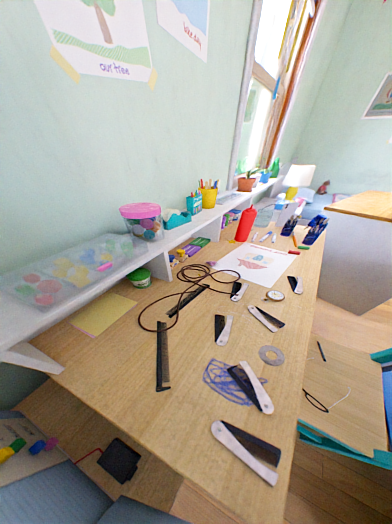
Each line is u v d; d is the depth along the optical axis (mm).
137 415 283
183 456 246
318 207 1822
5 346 231
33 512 232
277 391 309
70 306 287
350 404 513
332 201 1978
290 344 381
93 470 365
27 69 245
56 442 362
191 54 440
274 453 245
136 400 300
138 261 382
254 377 324
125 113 375
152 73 382
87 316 443
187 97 488
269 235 814
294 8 901
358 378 569
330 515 576
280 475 231
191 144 587
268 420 277
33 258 354
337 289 1229
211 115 604
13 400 464
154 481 352
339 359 619
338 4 1137
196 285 540
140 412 286
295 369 339
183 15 382
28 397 470
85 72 294
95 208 414
